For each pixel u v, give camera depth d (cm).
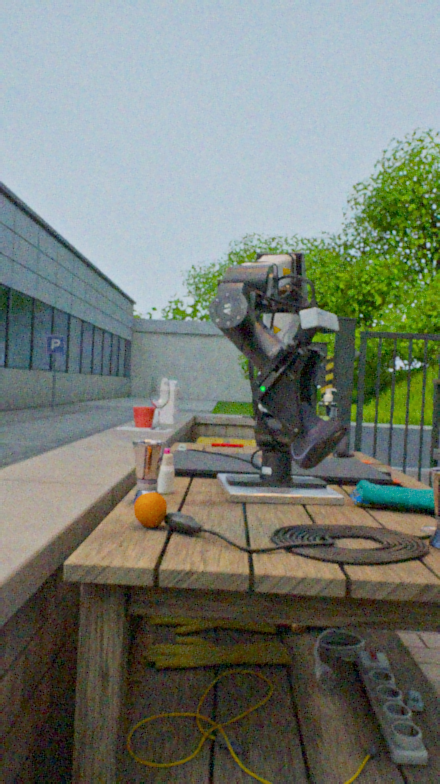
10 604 62.4
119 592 70.2
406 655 125.8
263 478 112.6
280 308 110.9
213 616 71.5
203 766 86.1
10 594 62.3
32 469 131.9
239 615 71.5
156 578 71.7
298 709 102.6
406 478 143.0
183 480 124.1
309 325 77.4
